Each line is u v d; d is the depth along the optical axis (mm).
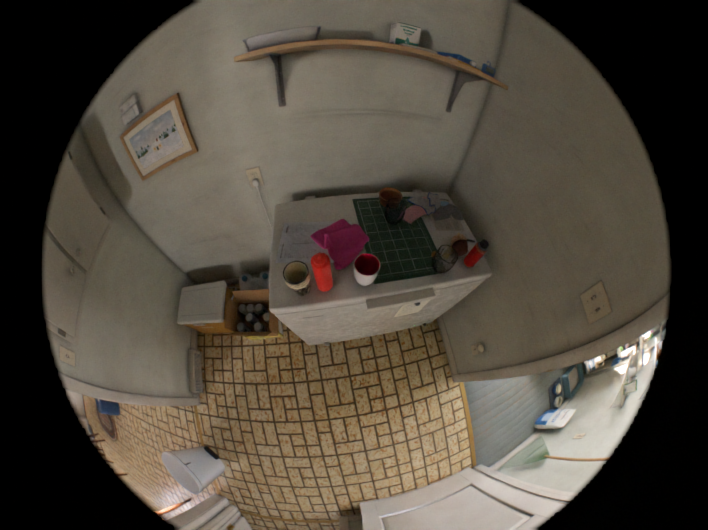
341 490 788
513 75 316
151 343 732
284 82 456
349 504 707
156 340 790
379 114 654
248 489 668
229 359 1251
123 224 562
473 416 1093
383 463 932
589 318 306
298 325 841
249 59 268
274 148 706
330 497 741
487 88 488
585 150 212
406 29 261
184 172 622
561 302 449
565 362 383
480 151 743
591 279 308
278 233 799
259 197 918
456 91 521
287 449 951
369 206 897
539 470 365
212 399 1056
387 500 701
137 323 645
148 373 612
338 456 958
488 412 1094
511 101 418
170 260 1087
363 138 754
